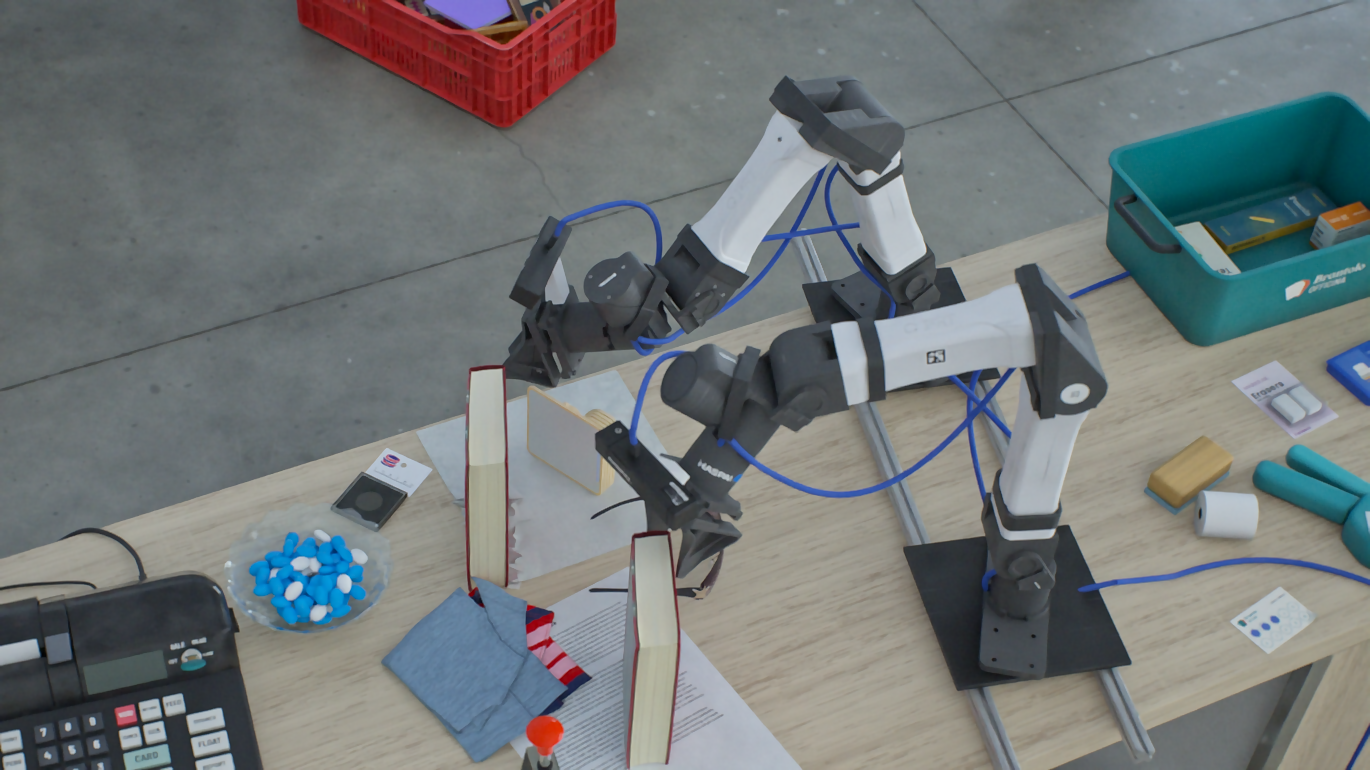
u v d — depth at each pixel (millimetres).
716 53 4509
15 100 4332
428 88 4375
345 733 2146
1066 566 2291
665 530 2090
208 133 4277
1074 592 2266
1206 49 4569
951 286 2593
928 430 2461
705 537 2037
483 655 2186
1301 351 2570
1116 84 4475
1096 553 2340
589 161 4251
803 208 2367
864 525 2358
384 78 4417
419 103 4363
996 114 4393
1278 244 2699
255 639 2225
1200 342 2559
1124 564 2330
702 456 1989
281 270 4003
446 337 3892
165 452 3676
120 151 4230
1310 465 2399
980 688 2187
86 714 2105
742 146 4297
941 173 4256
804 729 2166
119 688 2117
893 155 2230
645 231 4110
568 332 2296
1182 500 2365
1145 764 2795
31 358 3824
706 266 2236
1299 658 2270
